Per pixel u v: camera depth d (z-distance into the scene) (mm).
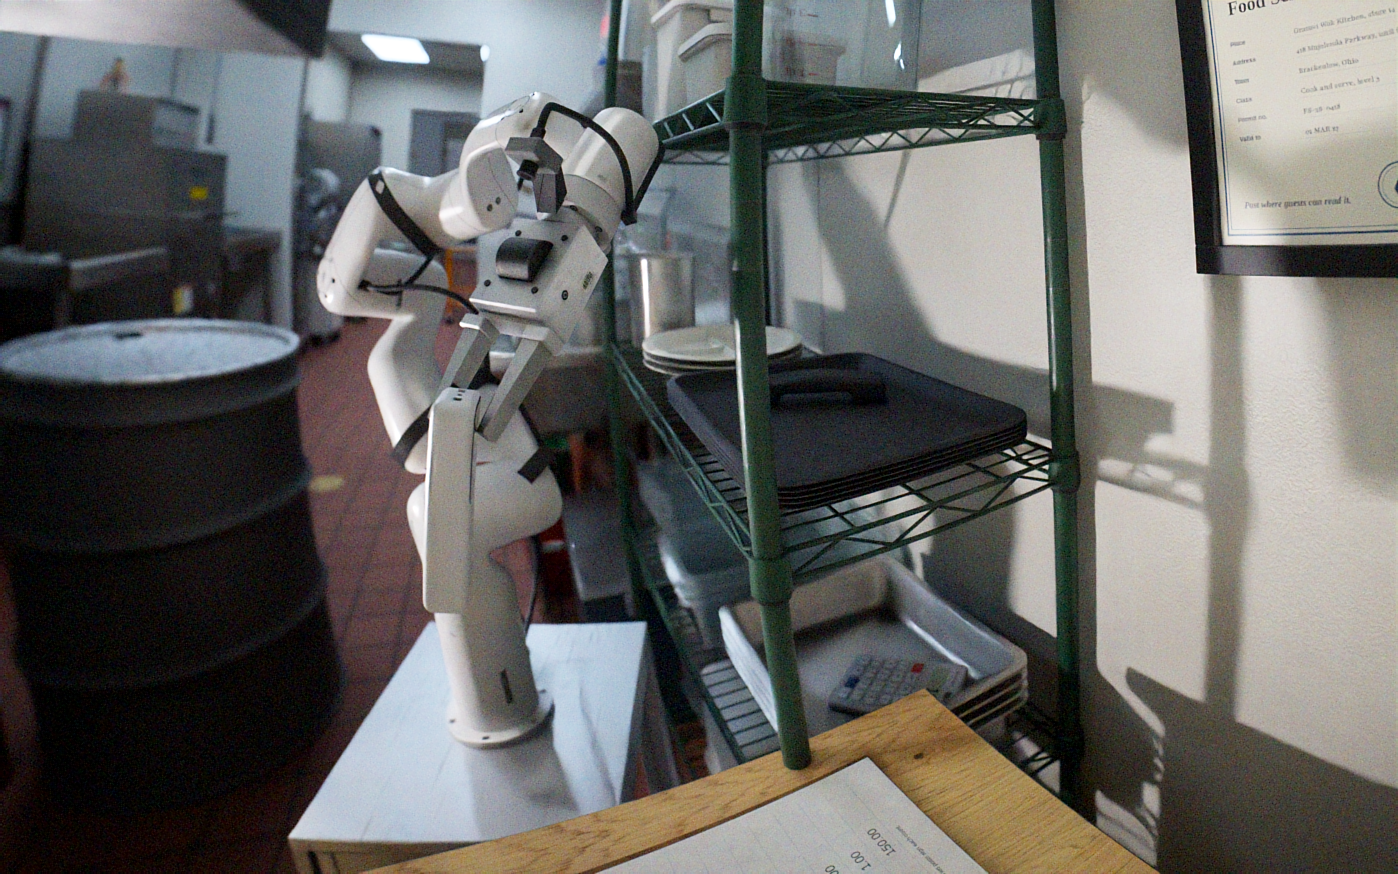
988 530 733
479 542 485
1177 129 592
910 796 350
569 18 4116
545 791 371
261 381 836
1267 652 433
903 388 799
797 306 1219
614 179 541
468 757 383
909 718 443
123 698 416
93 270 1070
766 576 405
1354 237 438
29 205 1160
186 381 676
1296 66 490
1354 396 430
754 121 476
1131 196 626
